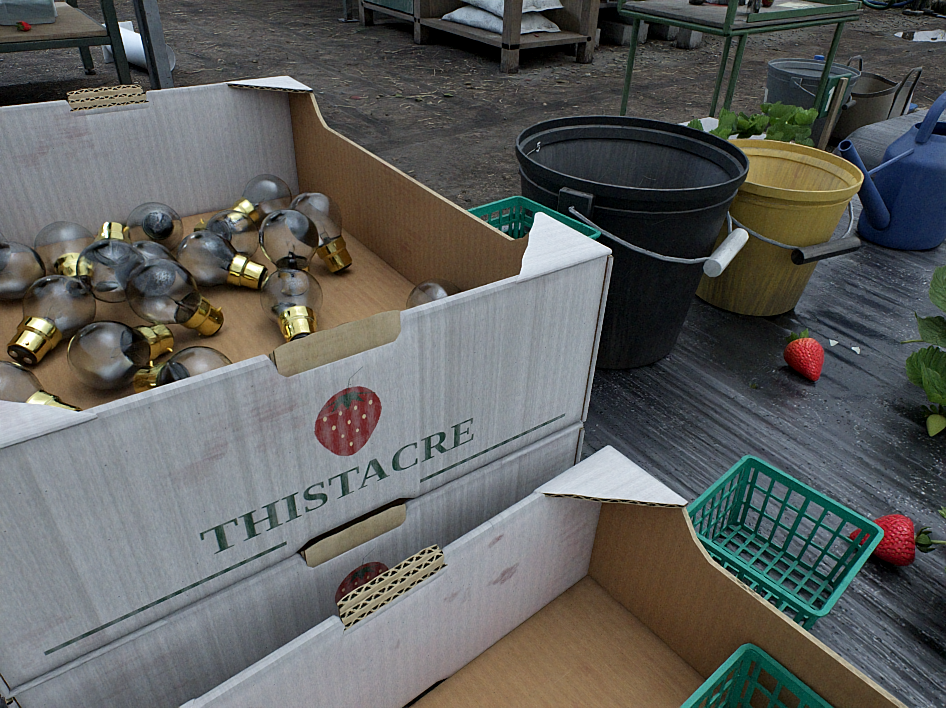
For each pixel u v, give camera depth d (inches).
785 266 30.71
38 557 10.52
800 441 25.34
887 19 200.16
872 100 90.02
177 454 11.08
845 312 33.58
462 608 15.73
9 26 88.40
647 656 17.72
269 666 12.18
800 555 20.41
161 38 89.85
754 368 29.18
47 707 12.10
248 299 21.92
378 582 13.46
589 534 18.47
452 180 78.83
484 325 13.83
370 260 24.55
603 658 17.65
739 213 29.88
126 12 160.60
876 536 18.27
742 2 73.01
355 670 13.98
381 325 12.28
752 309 32.33
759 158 34.18
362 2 155.23
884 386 28.37
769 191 28.50
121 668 12.66
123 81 92.62
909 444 25.35
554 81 120.66
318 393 12.17
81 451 10.08
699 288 33.61
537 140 28.79
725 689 15.30
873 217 38.39
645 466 23.85
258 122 26.93
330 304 21.90
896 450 25.17
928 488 23.56
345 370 12.28
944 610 19.64
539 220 16.22
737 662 15.10
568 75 123.99
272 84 25.62
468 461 15.77
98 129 23.84
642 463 23.97
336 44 139.88
